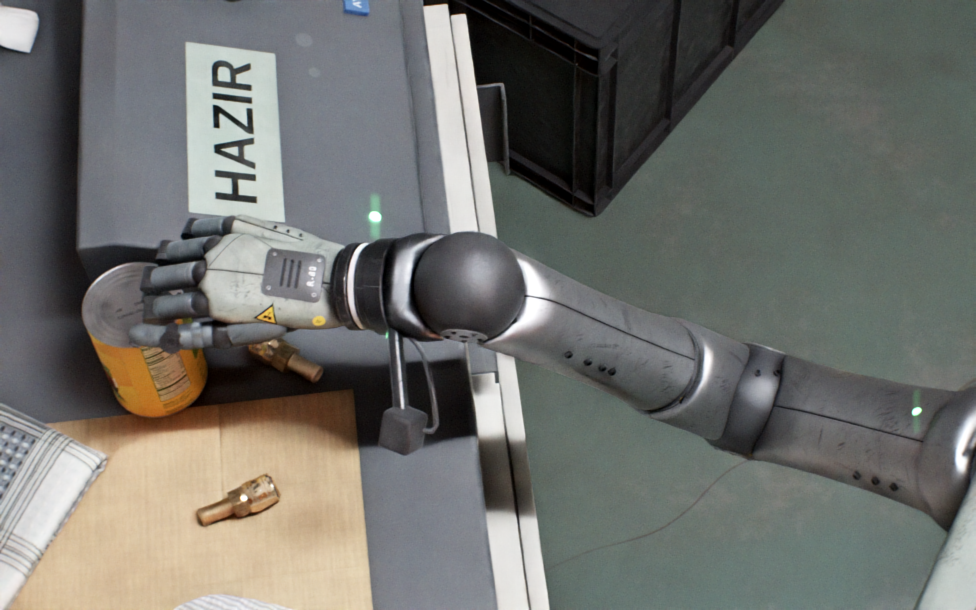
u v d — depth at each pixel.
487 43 2.481
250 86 1.375
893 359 2.507
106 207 1.268
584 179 2.596
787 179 2.680
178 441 1.295
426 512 1.263
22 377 1.333
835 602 2.315
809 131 2.727
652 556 2.360
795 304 2.562
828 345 2.523
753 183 2.678
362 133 1.392
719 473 2.422
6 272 1.385
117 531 1.258
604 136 2.512
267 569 1.239
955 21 2.838
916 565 2.338
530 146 2.626
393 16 1.474
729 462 2.431
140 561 1.245
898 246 2.609
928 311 2.548
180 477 1.279
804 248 2.613
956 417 1.092
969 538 0.746
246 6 1.421
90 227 1.259
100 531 1.258
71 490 1.250
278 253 1.144
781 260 2.603
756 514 2.387
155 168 1.300
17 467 1.262
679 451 2.442
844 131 2.725
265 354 1.314
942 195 2.656
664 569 2.350
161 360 1.248
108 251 1.259
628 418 2.472
